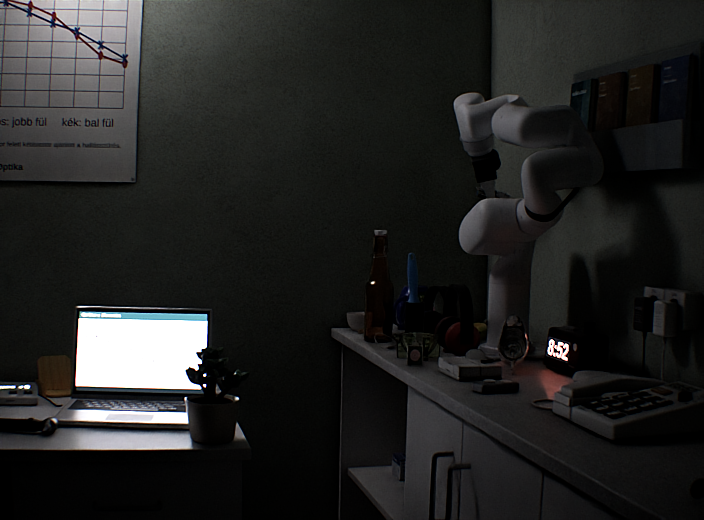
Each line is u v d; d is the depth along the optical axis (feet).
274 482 8.213
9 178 7.529
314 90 8.139
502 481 4.532
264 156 8.060
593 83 6.510
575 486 3.703
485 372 5.755
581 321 6.773
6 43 7.462
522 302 6.733
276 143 8.080
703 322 5.243
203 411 5.818
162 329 7.060
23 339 7.628
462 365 5.748
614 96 6.161
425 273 8.461
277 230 8.118
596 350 5.887
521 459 4.320
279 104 8.070
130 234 7.814
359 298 8.323
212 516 5.838
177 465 5.770
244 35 7.966
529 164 5.844
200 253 7.966
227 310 8.045
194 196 7.931
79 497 5.626
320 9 8.116
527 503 4.231
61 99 7.604
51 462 5.575
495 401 5.115
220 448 5.789
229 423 5.893
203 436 5.851
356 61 8.217
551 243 7.293
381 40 8.263
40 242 7.630
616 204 6.288
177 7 7.813
